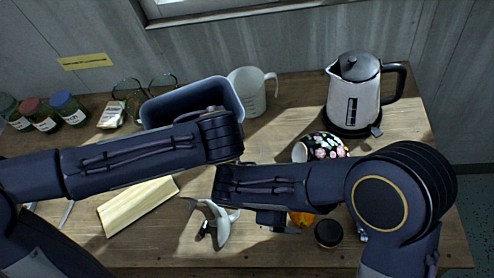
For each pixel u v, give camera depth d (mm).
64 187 403
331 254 815
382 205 319
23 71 1252
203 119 467
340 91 879
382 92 1064
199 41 1097
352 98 872
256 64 1173
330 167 393
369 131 966
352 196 347
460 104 1304
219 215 884
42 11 1025
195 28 1054
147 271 1553
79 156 411
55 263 430
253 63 1169
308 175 418
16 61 1210
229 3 1028
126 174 424
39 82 1300
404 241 326
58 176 396
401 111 1010
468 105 1307
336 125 986
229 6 1037
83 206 1032
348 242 823
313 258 817
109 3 991
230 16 1015
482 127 1422
